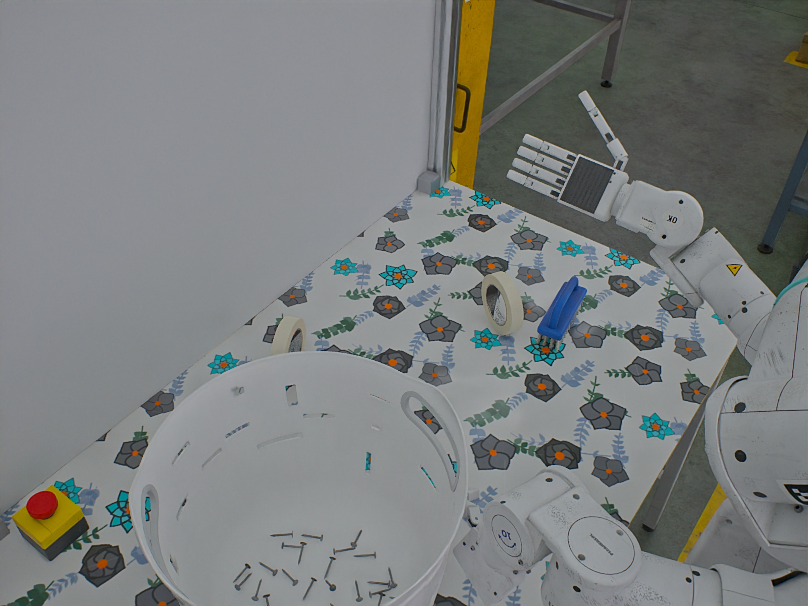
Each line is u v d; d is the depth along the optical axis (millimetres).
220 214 1319
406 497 1147
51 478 1247
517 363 1450
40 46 935
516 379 1421
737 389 663
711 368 1452
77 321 1161
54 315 1121
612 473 1278
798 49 4202
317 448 1168
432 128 1765
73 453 1271
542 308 1558
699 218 1130
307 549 1164
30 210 1017
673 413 1372
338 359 1063
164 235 1233
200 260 1327
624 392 1405
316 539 1176
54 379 1171
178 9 1075
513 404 1379
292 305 1548
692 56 4112
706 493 2167
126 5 1006
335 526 1192
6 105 931
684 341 1501
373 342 1480
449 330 1508
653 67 4011
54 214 1050
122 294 1212
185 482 1033
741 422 637
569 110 3675
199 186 1251
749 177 3303
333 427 1142
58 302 1117
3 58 904
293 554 1158
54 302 1111
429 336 1495
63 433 1233
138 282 1229
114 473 1256
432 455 1041
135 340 1279
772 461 614
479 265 1649
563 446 1315
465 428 1338
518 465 1285
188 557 1052
